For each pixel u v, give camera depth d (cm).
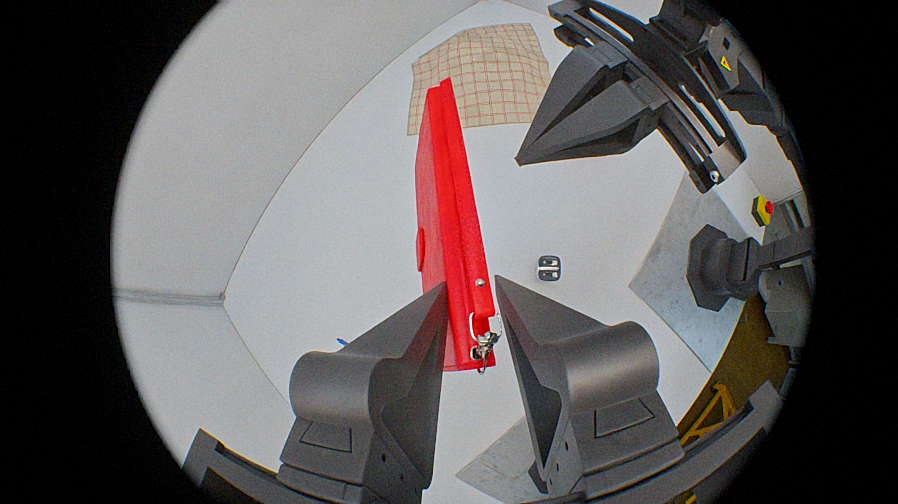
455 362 10.3
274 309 60.5
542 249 54.6
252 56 31.0
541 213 55.5
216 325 54.8
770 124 8.8
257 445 36.4
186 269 45.1
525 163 15.0
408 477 5.1
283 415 51.8
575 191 55.2
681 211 50.3
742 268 34.3
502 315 10.6
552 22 62.0
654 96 9.8
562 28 13.9
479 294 9.4
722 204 48.5
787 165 27.6
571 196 55.1
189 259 45.1
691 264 47.8
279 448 41.1
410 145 60.8
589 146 13.6
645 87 9.9
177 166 30.1
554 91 12.1
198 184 38.6
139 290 28.1
